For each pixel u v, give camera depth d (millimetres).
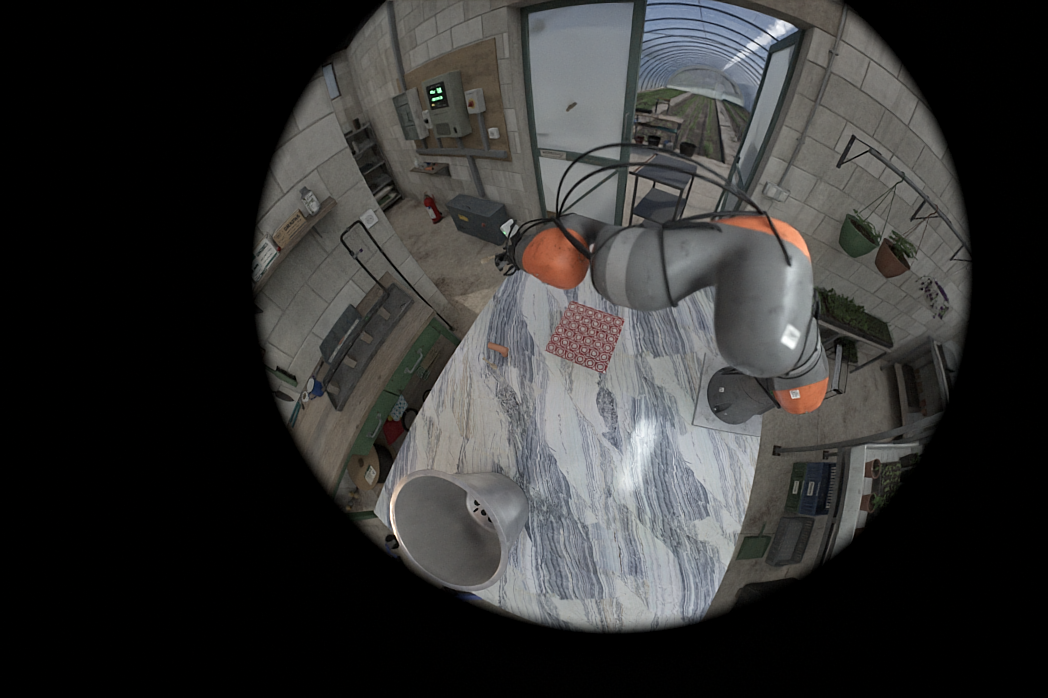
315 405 411
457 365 756
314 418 369
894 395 1215
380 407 605
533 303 975
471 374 743
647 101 10347
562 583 287
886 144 562
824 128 744
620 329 924
